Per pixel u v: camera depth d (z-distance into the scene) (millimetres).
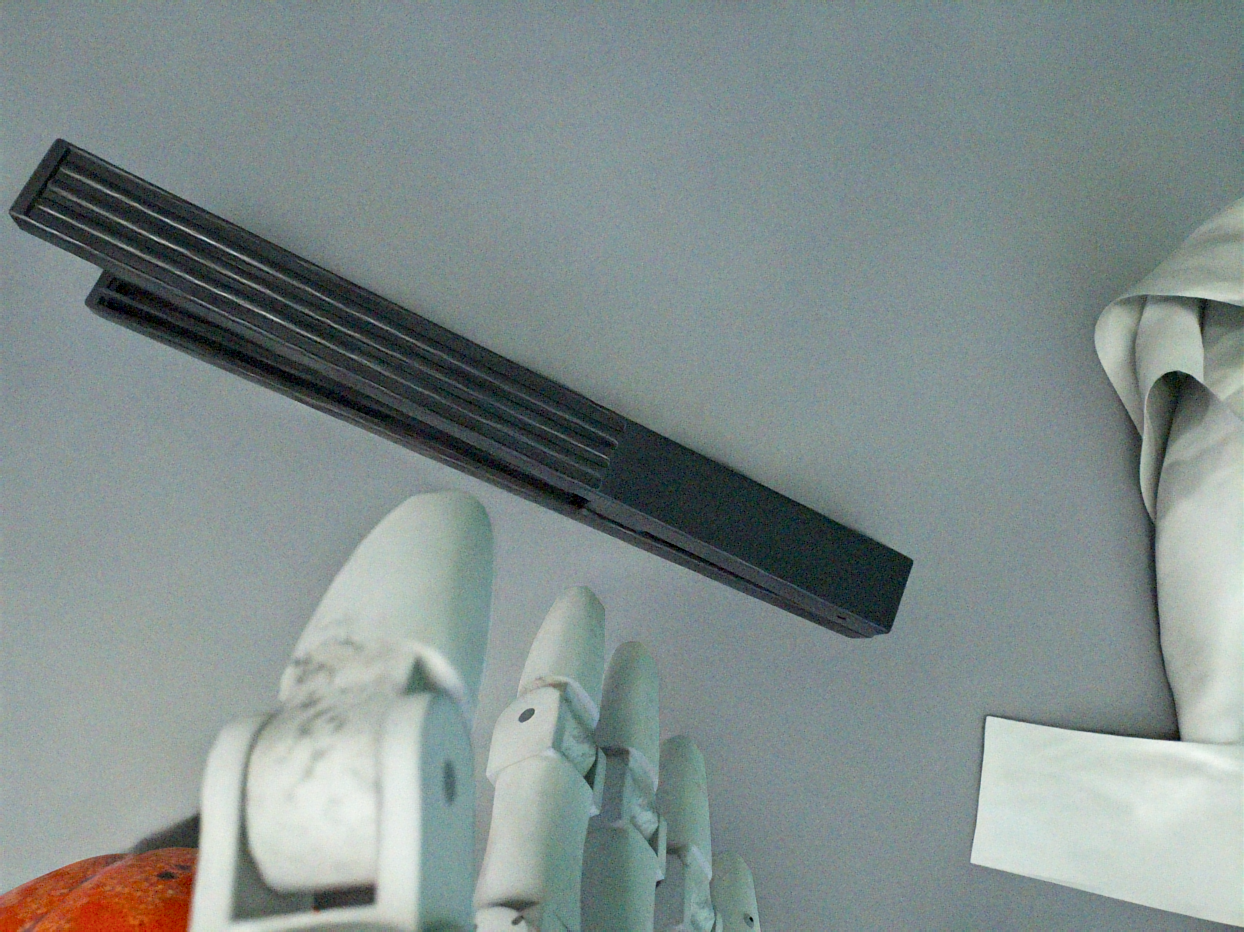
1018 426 341
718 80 362
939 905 299
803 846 299
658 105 357
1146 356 316
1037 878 303
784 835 299
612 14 364
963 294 352
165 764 285
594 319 334
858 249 352
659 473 280
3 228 319
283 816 62
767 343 339
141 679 290
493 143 346
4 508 297
